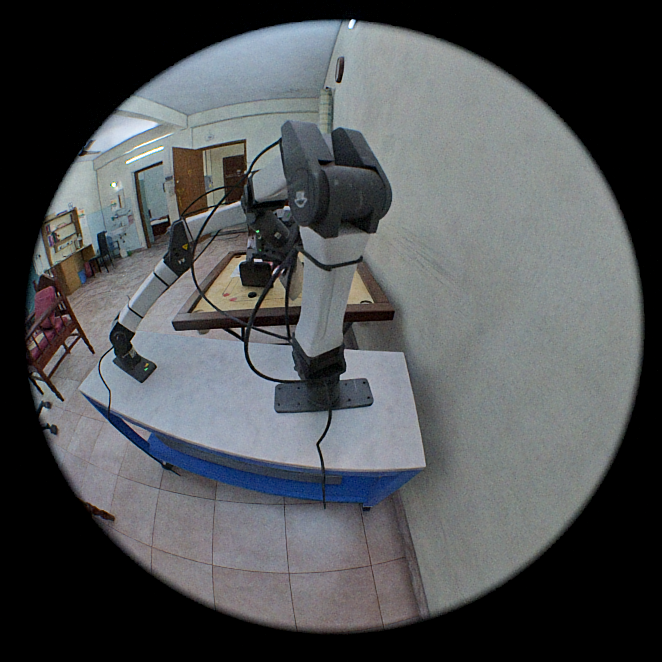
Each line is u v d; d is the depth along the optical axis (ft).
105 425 2.540
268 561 1.568
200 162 10.651
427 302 1.714
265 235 1.443
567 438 0.473
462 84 0.644
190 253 1.429
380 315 2.142
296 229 1.611
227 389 1.448
